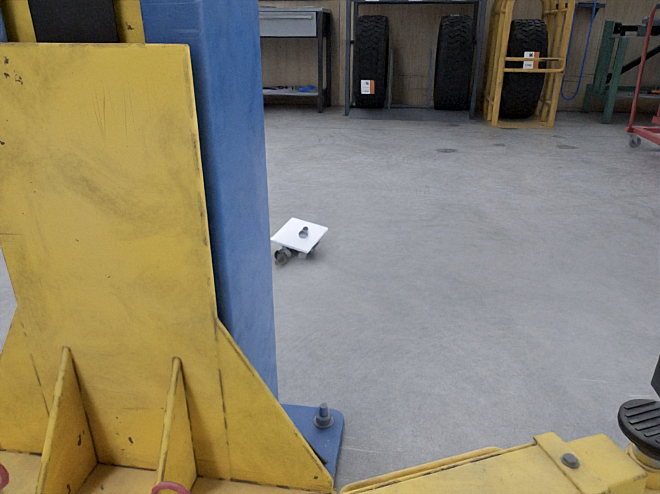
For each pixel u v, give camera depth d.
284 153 3.188
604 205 2.263
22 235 0.579
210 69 0.503
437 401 1.070
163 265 0.566
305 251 1.688
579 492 0.695
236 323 0.635
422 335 1.301
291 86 5.142
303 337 1.291
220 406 0.639
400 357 1.213
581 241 1.879
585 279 1.594
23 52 0.492
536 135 3.746
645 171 2.805
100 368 0.644
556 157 3.106
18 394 0.688
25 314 0.627
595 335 1.302
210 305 0.578
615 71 4.057
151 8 0.480
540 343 1.269
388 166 2.894
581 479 0.708
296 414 1.011
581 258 1.739
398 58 4.881
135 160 0.520
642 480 0.734
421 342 1.272
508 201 2.312
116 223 0.554
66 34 0.508
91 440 0.697
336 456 0.912
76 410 0.659
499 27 4.030
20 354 0.657
